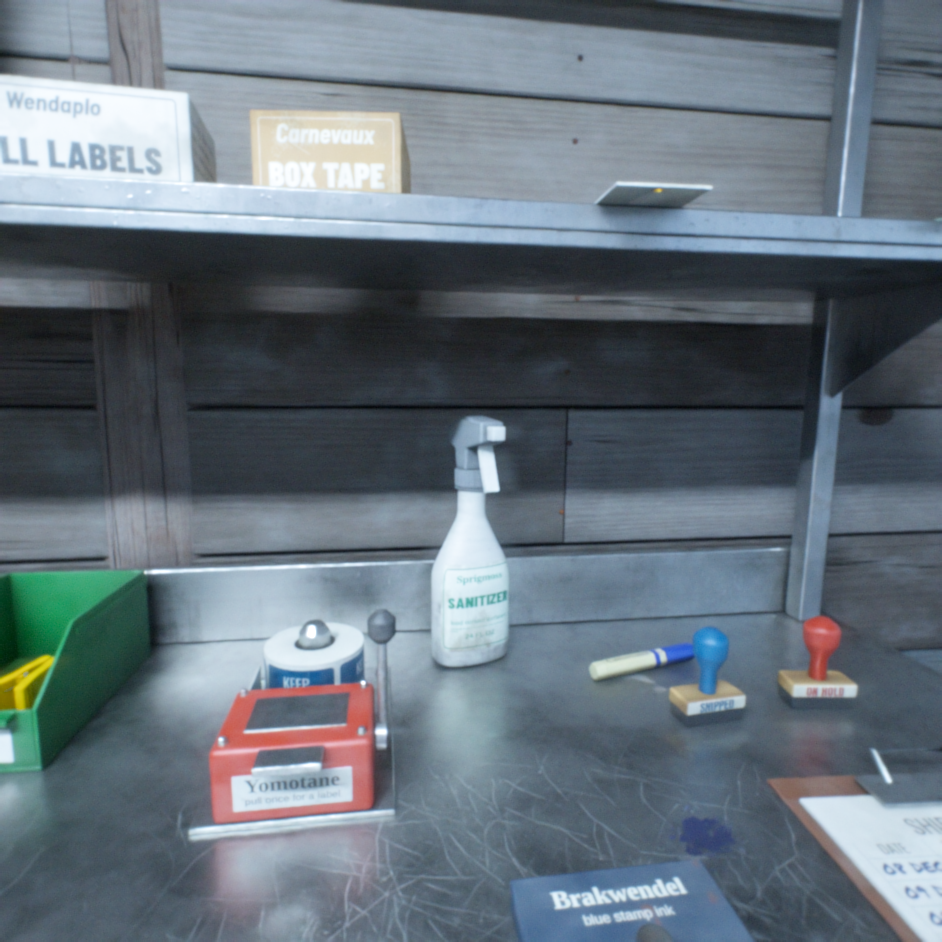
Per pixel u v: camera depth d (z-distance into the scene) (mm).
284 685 516
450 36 686
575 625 761
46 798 443
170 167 474
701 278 578
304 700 465
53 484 697
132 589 621
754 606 804
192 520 726
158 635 695
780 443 824
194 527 727
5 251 480
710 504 822
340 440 737
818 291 657
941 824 415
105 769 476
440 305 730
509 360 752
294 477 736
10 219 390
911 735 531
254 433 721
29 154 454
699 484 815
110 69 643
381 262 510
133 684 607
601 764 487
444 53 688
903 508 867
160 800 442
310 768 390
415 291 723
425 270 546
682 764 488
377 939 334
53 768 477
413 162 701
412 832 412
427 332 733
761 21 734
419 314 728
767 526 840
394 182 486
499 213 434
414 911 351
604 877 353
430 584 734
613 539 809
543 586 756
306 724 433
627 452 794
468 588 632
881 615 890
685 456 806
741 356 796
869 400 833
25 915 348
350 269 544
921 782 453
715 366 793
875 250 480
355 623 727
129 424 690
